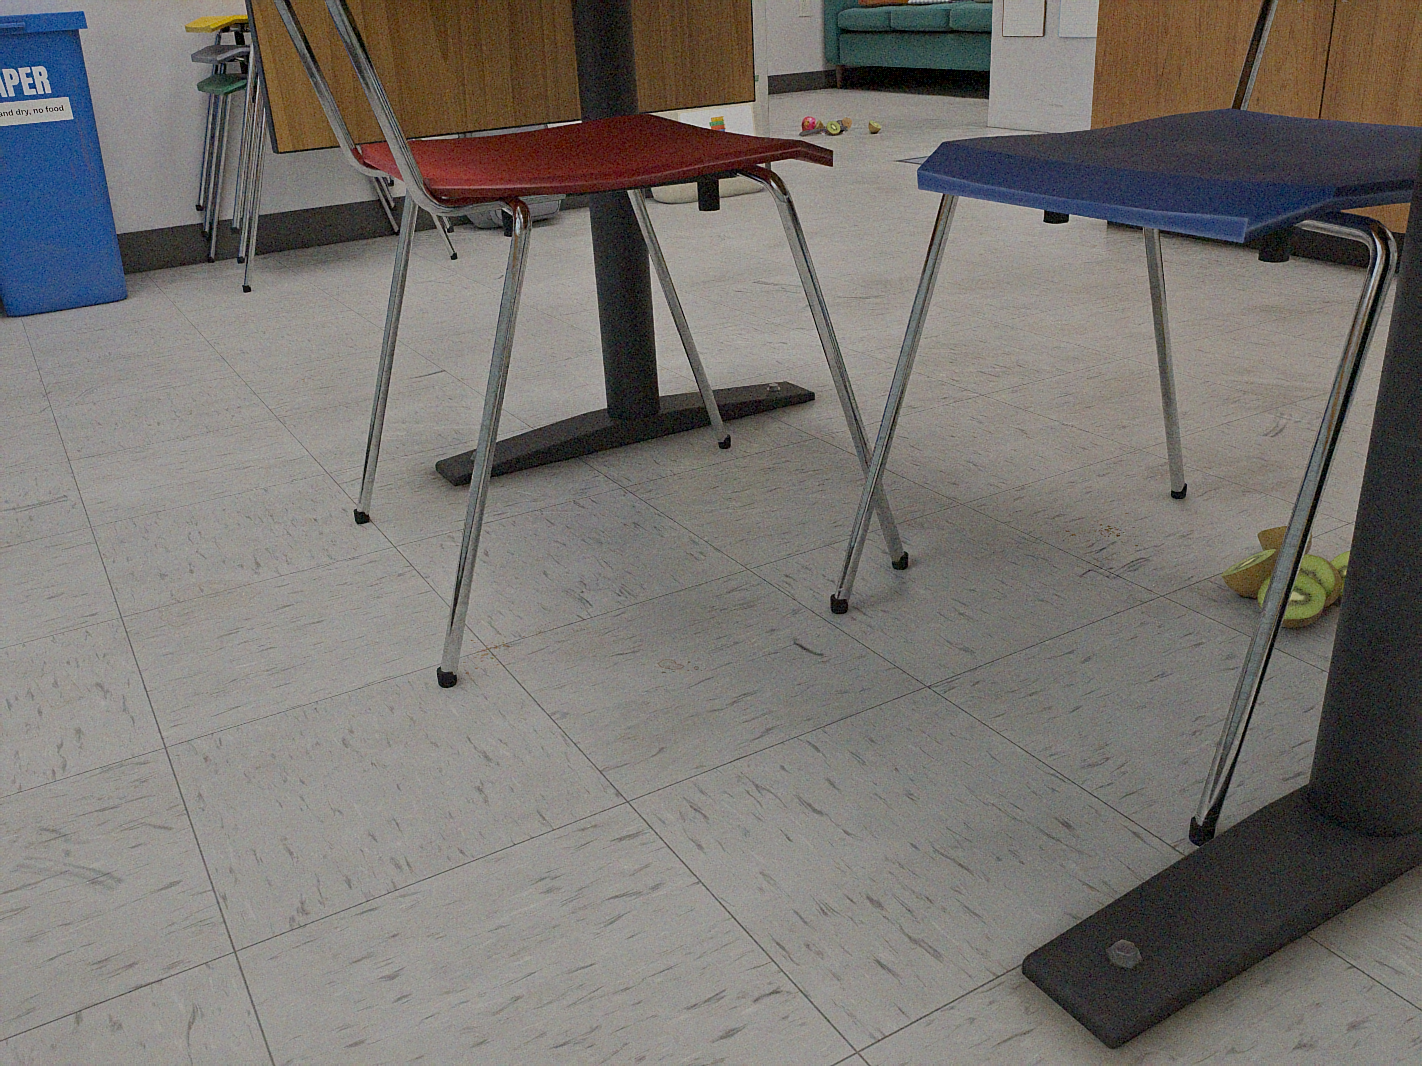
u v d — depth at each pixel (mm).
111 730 1128
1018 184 974
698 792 996
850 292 2529
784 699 1117
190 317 2641
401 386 2084
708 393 1678
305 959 844
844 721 1079
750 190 3757
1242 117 1189
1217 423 1714
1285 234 892
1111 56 2820
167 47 3008
